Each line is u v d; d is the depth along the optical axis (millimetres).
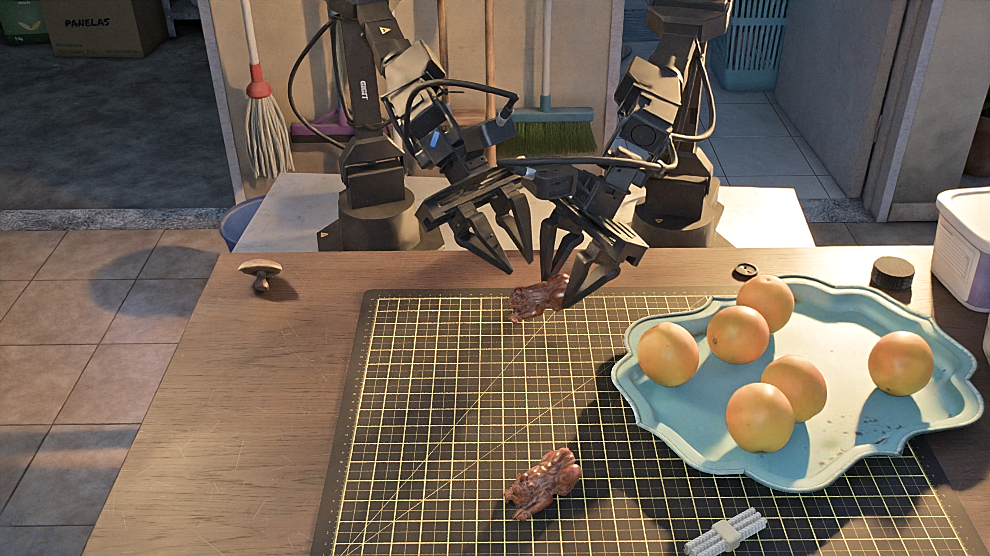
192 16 4206
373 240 1448
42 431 2084
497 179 1108
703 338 1068
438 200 1037
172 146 3312
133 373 2251
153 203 2962
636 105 969
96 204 2961
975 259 1079
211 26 2470
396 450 923
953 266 1126
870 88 2737
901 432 909
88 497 1917
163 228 2829
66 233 2815
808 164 3127
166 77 3867
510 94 939
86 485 1946
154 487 888
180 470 907
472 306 1127
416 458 913
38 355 2314
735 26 3508
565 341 1067
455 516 851
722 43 3652
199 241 2764
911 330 1066
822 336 1068
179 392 1004
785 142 3271
